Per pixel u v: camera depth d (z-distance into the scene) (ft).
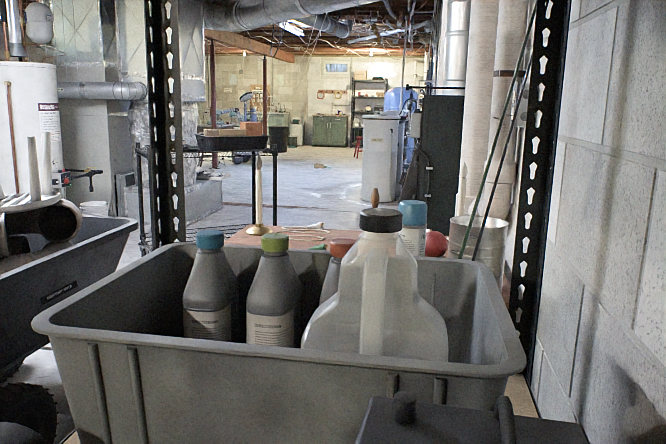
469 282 2.565
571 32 3.303
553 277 3.402
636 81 2.237
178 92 2.897
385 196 22.535
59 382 7.854
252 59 49.874
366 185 22.643
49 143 6.963
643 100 2.155
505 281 4.415
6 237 6.373
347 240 2.388
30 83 13.530
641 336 2.041
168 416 1.795
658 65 2.030
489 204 3.464
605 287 2.463
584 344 2.710
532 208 2.729
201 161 32.829
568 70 3.326
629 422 2.100
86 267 6.795
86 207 16.498
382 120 21.829
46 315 1.845
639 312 2.073
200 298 2.371
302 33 30.505
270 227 6.098
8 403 5.375
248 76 50.254
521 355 1.630
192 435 1.804
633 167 2.214
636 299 2.117
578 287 2.868
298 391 1.681
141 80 16.569
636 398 2.049
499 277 4.059
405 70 47.923
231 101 50.985
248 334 2.403
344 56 48.559
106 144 17.031
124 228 7.353
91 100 16.812
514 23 4.596
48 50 16.954
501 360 1.717
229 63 50.294
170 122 2.938
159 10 2.824
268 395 1.704
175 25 2.826
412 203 4.054
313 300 2.718
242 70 50.094
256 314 2.360
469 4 9.810
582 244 2.847
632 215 2.197
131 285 2.355
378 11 25.663
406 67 47.858
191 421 1.786
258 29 31.970
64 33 16.582
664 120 1.955
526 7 4.598
